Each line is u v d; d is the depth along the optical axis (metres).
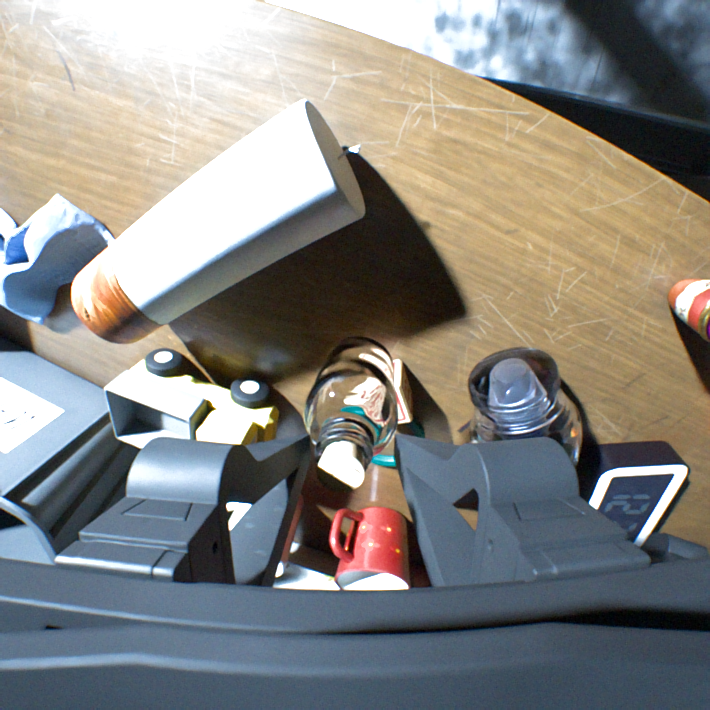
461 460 0.069
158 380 0.302
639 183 0.190
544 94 0.321
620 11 0.254
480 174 0.208
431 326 0.270
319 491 0.402
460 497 0.068
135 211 0.258
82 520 0.311
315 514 0.431
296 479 0.110
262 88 0.200
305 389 0.323
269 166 0.159
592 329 0.247
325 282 0.266
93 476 0.311
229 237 0.182
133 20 0.186
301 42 0.183
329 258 0.255
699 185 0.736
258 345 0.306
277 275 0.269
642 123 0.547
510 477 0.057
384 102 0.195
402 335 0.278
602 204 0.202
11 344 0.362
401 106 0.195
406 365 0.292
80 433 0.306
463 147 0.201
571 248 0.220
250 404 0.298
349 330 0.284
